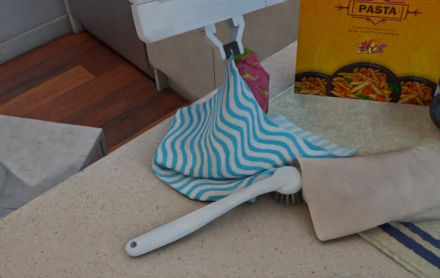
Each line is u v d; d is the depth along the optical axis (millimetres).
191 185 746
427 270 653
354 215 692
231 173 735
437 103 818
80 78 2383
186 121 810
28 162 1073
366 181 724
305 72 852
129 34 2186
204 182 750
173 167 755
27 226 717
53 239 701
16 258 683
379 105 861
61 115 2217
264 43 1573
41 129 1138
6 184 1034
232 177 744
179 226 685
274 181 709
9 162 1074
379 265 662
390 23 766
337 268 661
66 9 2565
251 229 704
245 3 667
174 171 774
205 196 731
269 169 737
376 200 699
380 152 790
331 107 861
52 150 1094
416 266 657
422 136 811
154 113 2210
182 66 2007
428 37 771
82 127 1139
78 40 2587
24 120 1159
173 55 2016
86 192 755
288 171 724
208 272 662
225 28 1680
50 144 1106
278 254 677
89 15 2386
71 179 773
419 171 721
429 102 851
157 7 632
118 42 2304
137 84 2344
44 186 1028
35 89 2338
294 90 881
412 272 653
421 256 667
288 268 662
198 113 808
